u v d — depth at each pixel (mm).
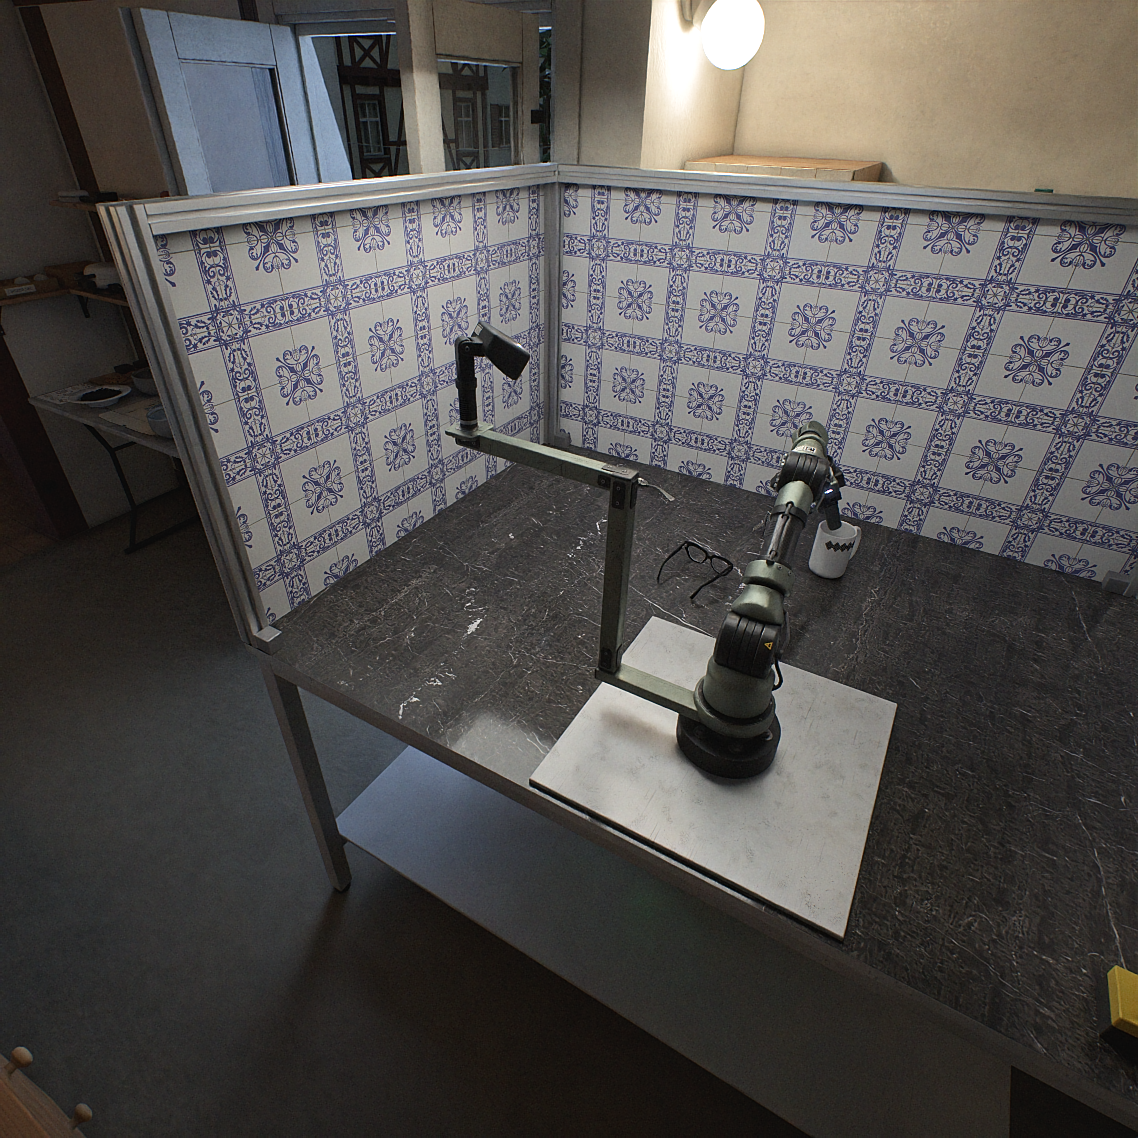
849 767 1105
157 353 1003
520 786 1078
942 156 1983
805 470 1087
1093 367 1393
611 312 1877
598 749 1126
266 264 1143
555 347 1982
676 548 1667
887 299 1522
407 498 1660
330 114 2264
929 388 1566
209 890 1861
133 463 3502
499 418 1908
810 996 1451
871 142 2051
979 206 1330
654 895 1631
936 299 1475
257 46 1934
